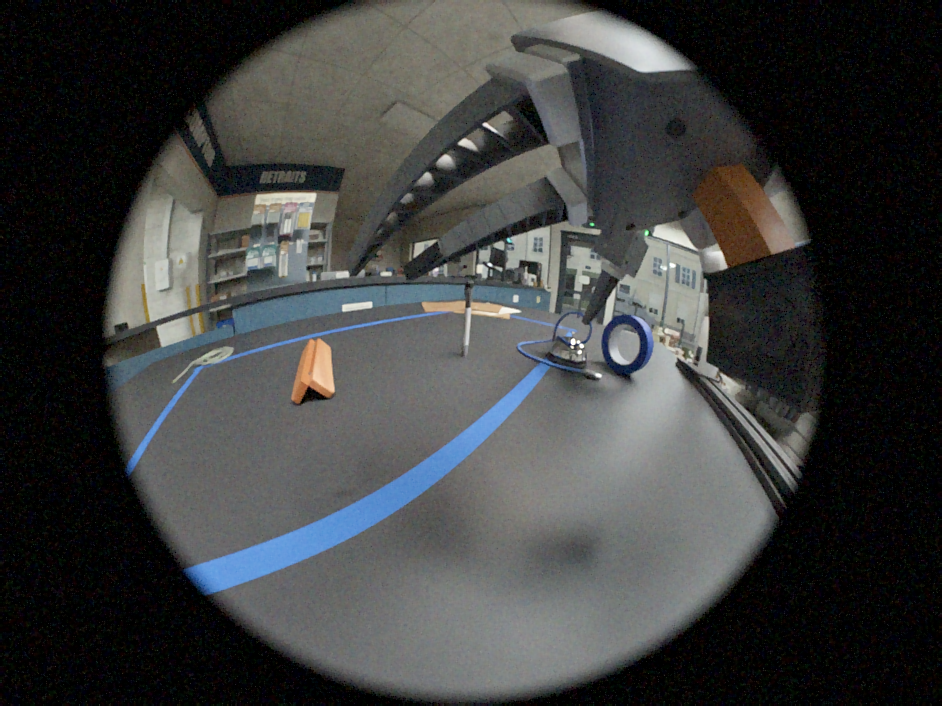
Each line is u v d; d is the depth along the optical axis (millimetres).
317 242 1814
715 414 109
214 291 819
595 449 137
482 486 112
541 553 56
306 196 593
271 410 132
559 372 302
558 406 210
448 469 126
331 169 1578
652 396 211
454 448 148
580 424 175
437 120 1060
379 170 2099
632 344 544
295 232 647
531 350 400
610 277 221
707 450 66
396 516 81
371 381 236
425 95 631
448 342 413
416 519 82
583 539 57
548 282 3566
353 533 59
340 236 4391
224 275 827
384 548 56
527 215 74
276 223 488
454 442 155
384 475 111
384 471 115
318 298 702
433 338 432
